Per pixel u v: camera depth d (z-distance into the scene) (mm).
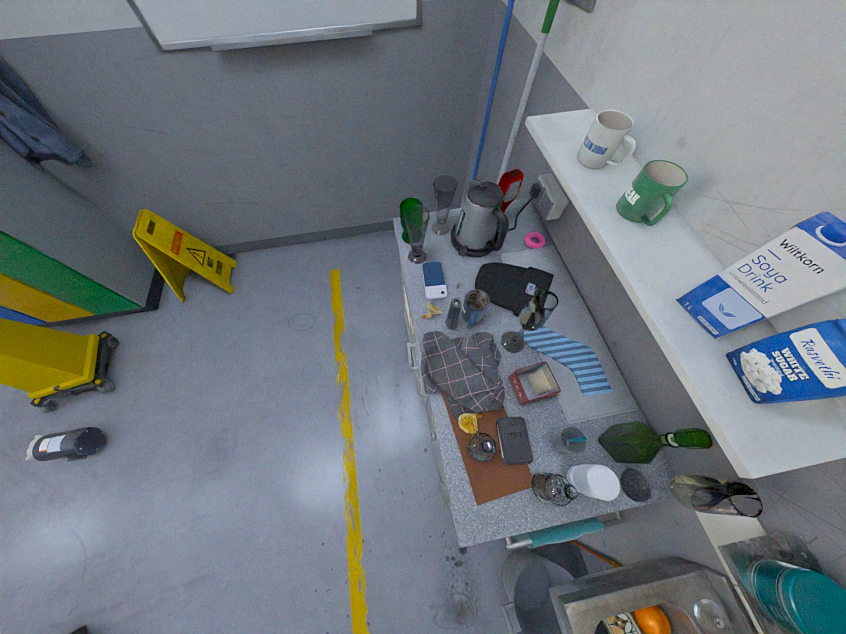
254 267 2178
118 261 1789
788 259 380
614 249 588
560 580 1256
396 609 1308
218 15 1116
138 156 1513
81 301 1741
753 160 498
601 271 892
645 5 631
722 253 567
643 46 650
